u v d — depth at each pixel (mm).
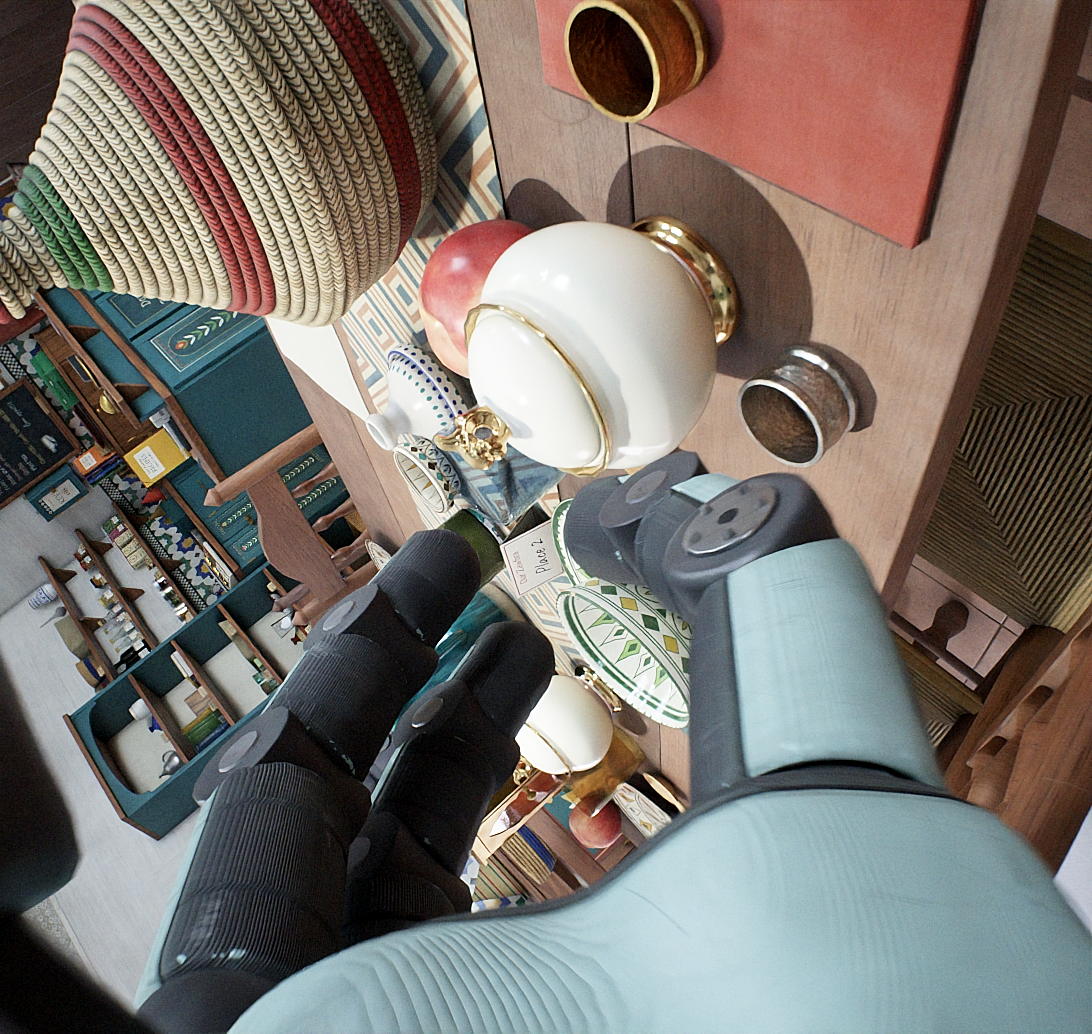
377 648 171
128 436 4500
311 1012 61
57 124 419
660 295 333
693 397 349
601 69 315
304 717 152
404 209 476
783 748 85
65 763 4272
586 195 416
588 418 343
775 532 122
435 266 435
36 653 4729
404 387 680
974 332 296
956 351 304
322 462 4802
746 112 298
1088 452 621
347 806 147
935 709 1018
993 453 706
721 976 52
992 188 250
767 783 66
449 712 184
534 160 430
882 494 389
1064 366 594
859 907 53
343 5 412
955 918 52
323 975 65
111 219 423
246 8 383
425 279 440
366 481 1227
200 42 377
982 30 219
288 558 1535
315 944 106
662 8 276
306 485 1469
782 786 65
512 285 346
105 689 4136
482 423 361
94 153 408
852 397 358
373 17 426
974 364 321
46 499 4662
